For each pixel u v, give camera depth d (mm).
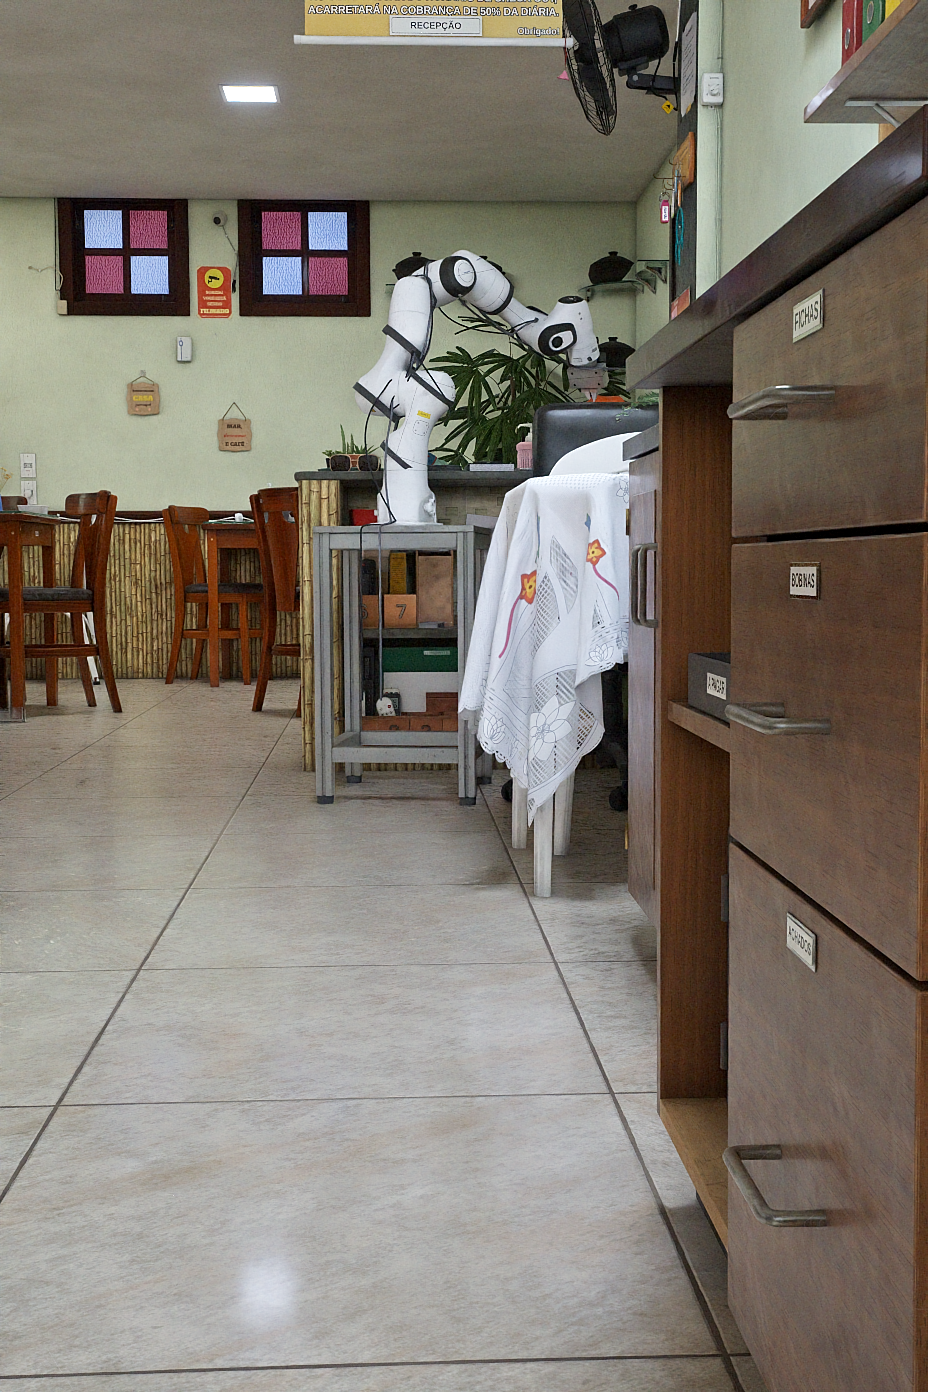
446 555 5015
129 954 2480
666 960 1484
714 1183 1290
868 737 770
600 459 3710
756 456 995
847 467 801
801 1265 907
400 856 3299
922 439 690
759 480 988
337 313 8489
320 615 3996
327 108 6770
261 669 6614
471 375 8040
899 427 721
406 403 4091
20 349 8441
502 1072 1893
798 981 906
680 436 1449
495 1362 1209
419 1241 1424
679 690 1466
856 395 785
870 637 766
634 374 1420
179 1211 1494
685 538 1456
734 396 1056
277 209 8512
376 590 4825
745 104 3845
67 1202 1517
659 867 1482
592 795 4156
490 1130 1700
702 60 4097
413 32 4212
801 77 3337
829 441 833
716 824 1477
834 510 825
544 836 2885
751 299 971
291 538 6387
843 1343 826
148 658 8587
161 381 8487
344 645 4385
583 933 2602
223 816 3840
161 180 8017
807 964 881
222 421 8506
